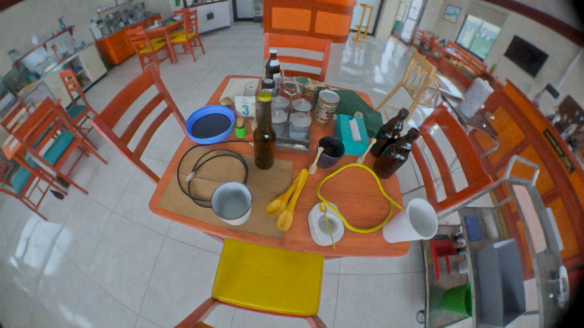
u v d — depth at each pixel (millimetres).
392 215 385
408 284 738
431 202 485
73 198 1151
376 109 1705
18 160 645
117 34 2881
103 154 1501
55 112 818
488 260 321
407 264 826
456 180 1181
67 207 1084
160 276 858
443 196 1100
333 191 443
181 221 398
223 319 723
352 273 859
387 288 756
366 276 832
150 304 732
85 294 666
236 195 413
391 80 2416
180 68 2665
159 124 797
